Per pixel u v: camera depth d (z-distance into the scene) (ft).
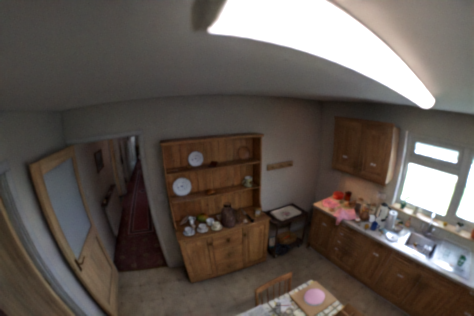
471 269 2.087
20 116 2.159
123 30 0.848
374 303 4.623
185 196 7.097
